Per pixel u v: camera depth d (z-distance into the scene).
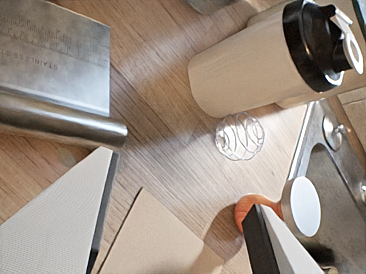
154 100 0.350
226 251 0.399
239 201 0.404
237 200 0.424
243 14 0.491
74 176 0.069
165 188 0.347
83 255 0.051
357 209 0.709
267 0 0.552
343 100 0.702
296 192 0.359
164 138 0.354
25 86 0.254
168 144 0.357
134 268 0.309
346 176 0.674
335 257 0.850
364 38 0.387
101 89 0.304
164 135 0.354
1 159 0.240
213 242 0.386
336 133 0.639
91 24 0.304
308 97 0.491
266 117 0.494
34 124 0.236
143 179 0.329
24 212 0.053
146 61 0.348
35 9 0.265
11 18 0.250
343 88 0.461
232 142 0.431
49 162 0.266
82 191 0.065
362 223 0.735
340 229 0.770
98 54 0.306
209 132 0.403
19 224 0.051
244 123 0.454
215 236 0.389
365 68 0.416
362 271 0.847
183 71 0.385
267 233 0.088
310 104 0.596
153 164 0.340
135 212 0.317
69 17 0.288
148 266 0.320
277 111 0.518
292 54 0.304
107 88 0.309
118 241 0.301
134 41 0.340
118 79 0.321
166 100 0.362
